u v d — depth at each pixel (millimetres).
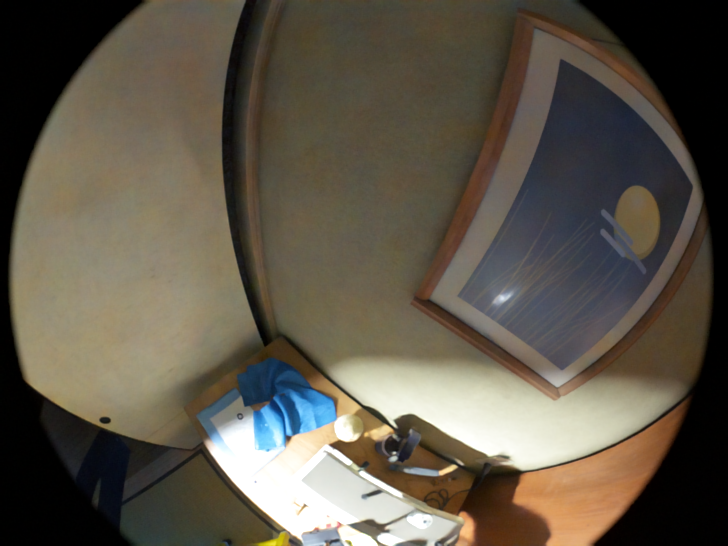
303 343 672
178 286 367
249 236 488
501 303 192
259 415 492
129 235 205
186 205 301
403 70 135
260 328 754
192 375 510
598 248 95
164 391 398
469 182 155
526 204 135
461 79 112
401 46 115
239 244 516
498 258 176
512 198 142
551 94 63
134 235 216
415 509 194
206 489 457
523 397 219
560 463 176
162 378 384
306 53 170
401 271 274
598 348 112
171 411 440
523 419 230
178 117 175
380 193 238
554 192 111
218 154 299
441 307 250
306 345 662
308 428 509
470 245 191
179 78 118
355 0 80
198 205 327
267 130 303
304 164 290
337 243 328
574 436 149
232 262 494
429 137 168
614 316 92
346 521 169
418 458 476
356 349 452
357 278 337
